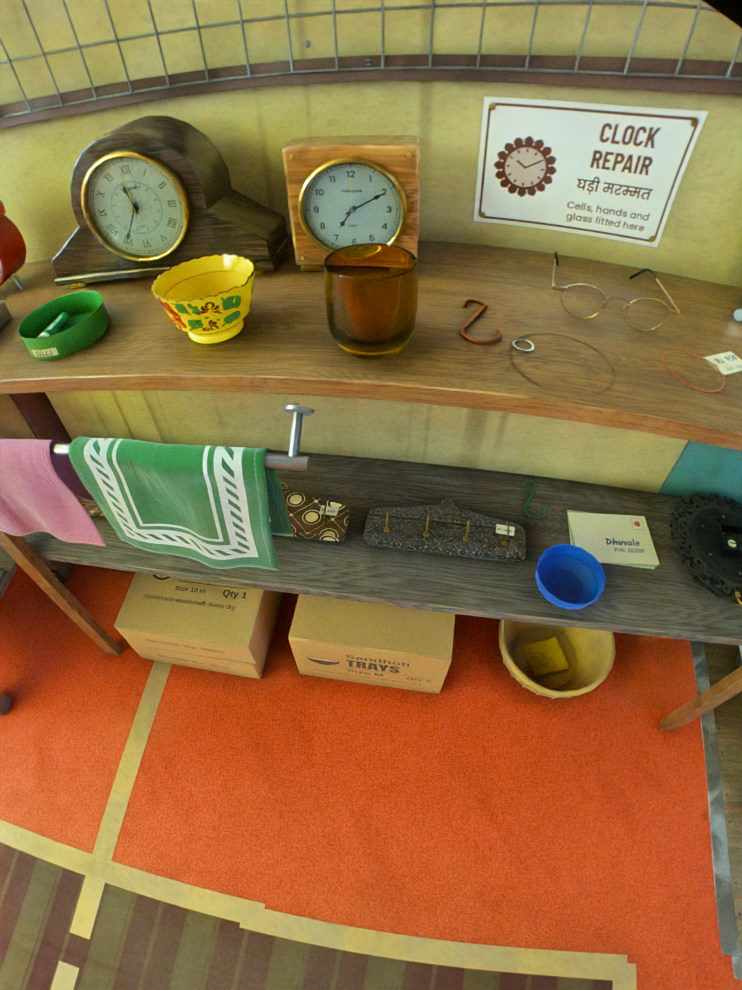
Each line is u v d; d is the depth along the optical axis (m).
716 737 0.985
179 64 0.445
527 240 0.559
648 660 1.111
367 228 0.491
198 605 1.077
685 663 1.096
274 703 1.131
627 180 0.463
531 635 1.171
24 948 0.841
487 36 0.385
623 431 0.773
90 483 0.525
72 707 1.148
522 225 0.543
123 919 0.879
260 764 1.056
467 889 0.883
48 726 1.123
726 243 0.486
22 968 0.819
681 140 0.416
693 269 0.525
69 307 0.532
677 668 1.091
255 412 0.908
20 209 0.611
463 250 0.568
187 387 0.458
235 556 0.588
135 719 1.125
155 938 0.858
